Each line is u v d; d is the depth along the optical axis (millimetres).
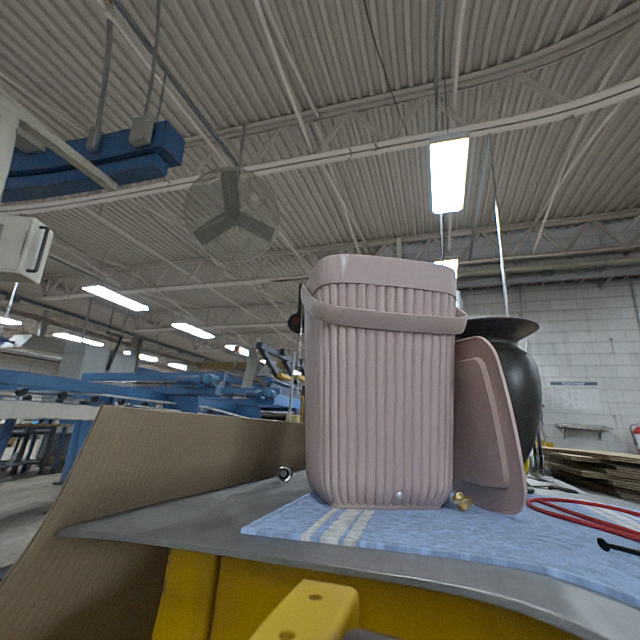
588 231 6946
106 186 3319
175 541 291
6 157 2595
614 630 220
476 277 7311
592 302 6591
